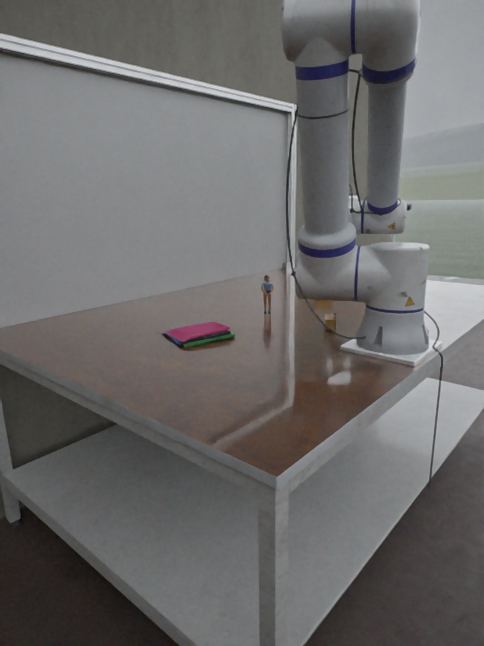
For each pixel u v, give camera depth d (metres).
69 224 1.760
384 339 1.231
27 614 1.371
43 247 1.697
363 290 1.235
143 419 0.943
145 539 1.330
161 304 1.941
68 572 1.523
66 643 1.278
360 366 1.186
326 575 1.191
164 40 2.063
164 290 2.172
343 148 1.066
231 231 2.462
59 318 1.741
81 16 1.738
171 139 2.063
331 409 0.949
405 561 1.541
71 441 1.982
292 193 2.760
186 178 2.165
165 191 2.084
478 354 3.518
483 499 1.846
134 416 0.964
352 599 1.399
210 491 1.543
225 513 1.434
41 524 1.753
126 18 1.893
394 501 1.474
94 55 1.804
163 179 2.064
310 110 1.012
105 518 1.422
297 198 3.155
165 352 1.326
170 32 2.083
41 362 1.264
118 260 1.952
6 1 1.525
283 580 0.814
